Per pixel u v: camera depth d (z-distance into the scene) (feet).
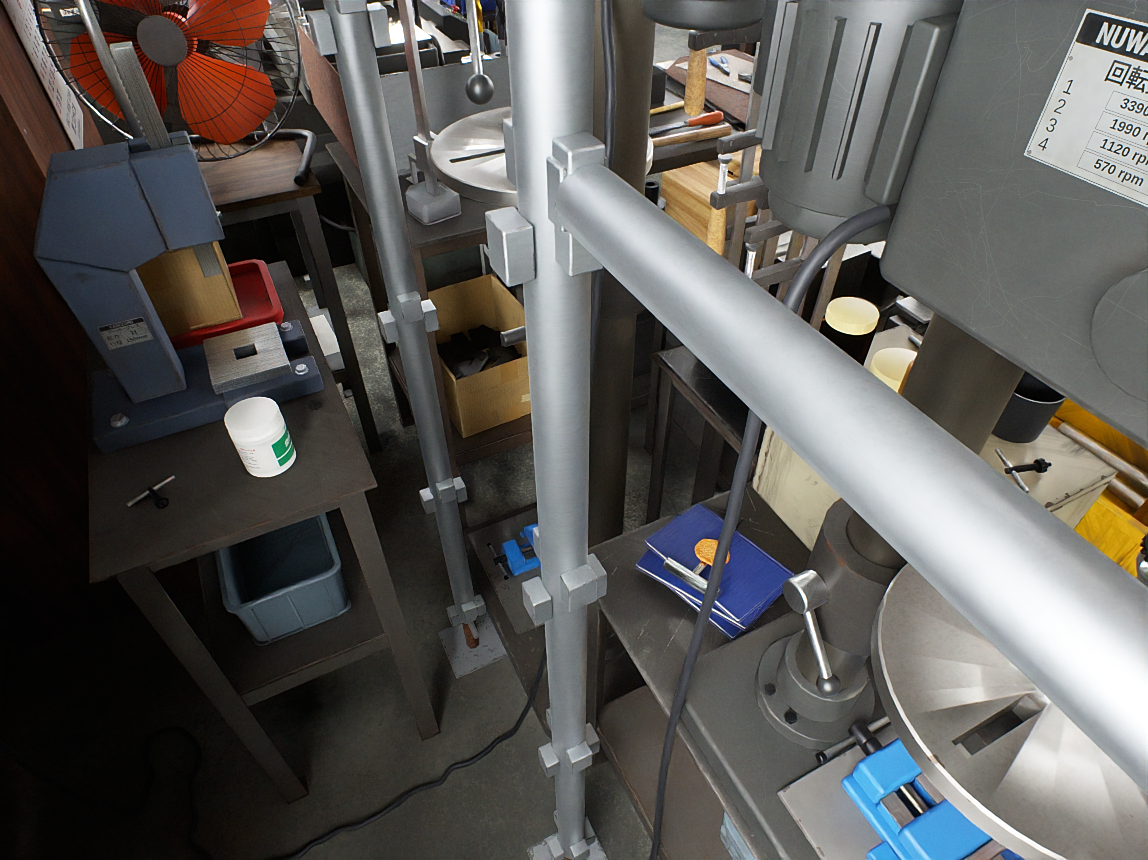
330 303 6.471
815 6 1.599
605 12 2.536
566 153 1.345
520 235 1.519
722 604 3.396
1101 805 1.629
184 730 5.571
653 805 4.558
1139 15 1.092
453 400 6.326
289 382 3.946
